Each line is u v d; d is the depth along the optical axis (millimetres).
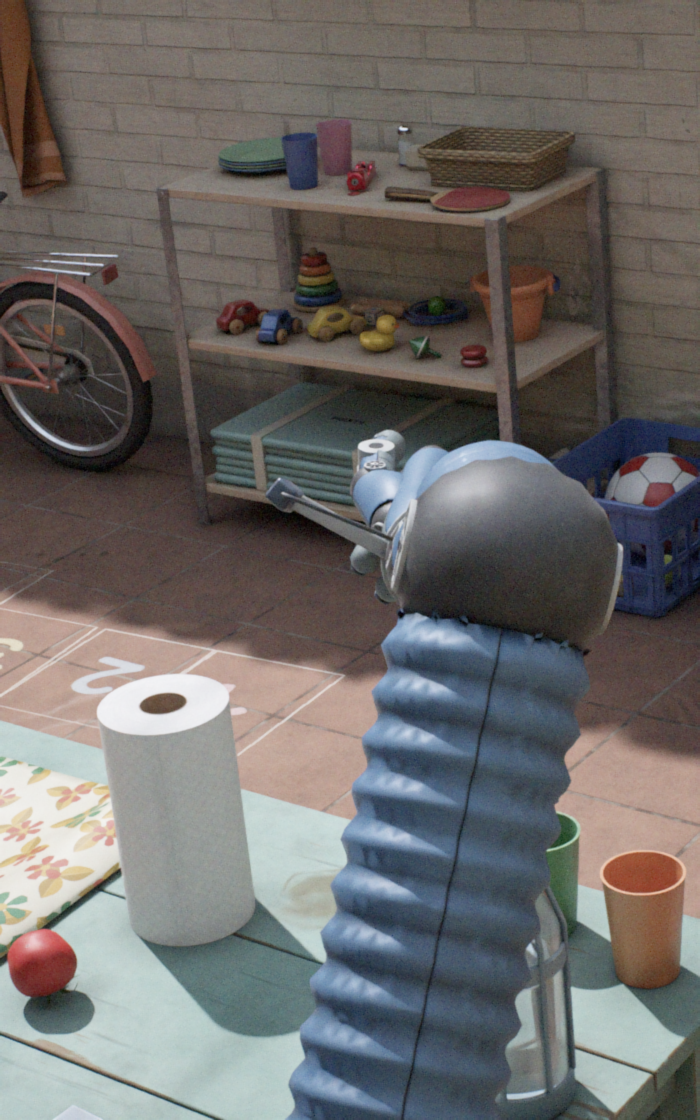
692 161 4523
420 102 4857
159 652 4523
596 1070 1930
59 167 5503
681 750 3957
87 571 4938
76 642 4601
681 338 4694
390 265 5072
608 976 2056
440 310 4919
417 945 1046
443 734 1060
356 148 5005
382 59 4874
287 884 2252
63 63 5427
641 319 4734
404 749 1064
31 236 5714
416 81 4843
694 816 3746
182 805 2107
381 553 1594
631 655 4318
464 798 1052
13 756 2561
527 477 1084
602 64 4560
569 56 4598
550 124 4686
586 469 4725
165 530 5116
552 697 1074
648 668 4261
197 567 4903
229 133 5204
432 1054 1041
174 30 5185
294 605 4673
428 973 1044
